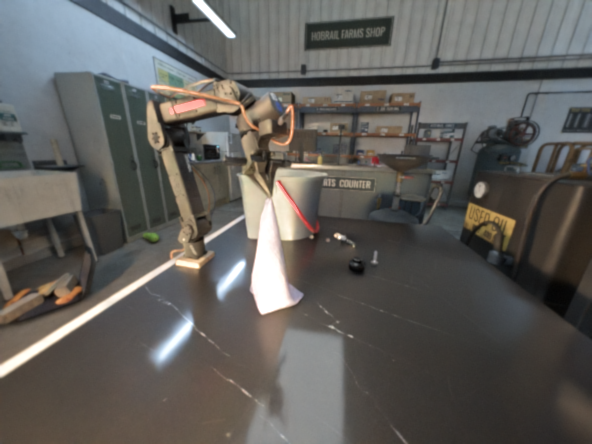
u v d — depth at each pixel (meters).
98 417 0.288
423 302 0.527
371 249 0.807
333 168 2.829
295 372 0.352
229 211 3.937
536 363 0.383
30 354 0.374
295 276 0.618
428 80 4.350
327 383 0.337
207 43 4.335
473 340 0.424
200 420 0.287
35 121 2.033
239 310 0.482
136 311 0.471
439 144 4.637
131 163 2.487
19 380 0.331
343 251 0.784
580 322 0.771
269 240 0.459
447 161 4.251
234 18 4.749
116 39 2.665
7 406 0.299
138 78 2.976
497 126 4.355
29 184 1.593
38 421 0.283
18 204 1.554
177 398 0.311
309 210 0.861
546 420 0.301
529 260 0.971
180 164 0.594
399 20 4.184
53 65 2.125
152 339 0.404
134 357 0.369
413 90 4.463
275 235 0.464
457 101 4.370
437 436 0.279
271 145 5.354
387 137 4.796
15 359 0.365
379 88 4.571
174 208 3.191
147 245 2.492
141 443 0.264
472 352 0.399
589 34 3.751
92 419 0.286
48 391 0.317
